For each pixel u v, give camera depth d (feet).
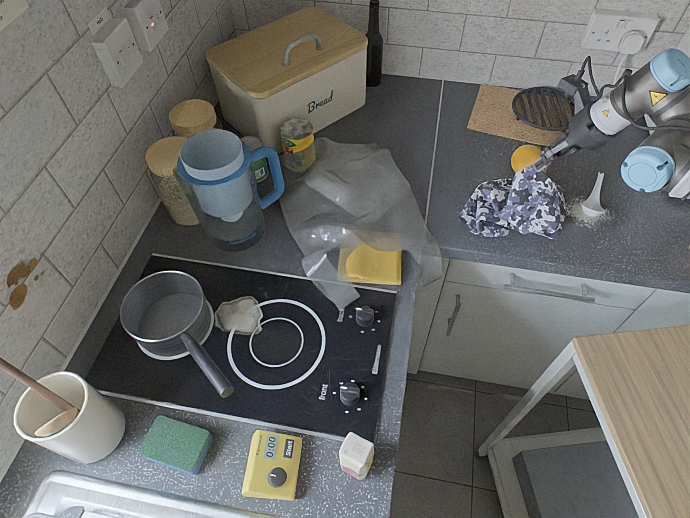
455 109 4.184
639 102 2.360
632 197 3.553
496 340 4.482
